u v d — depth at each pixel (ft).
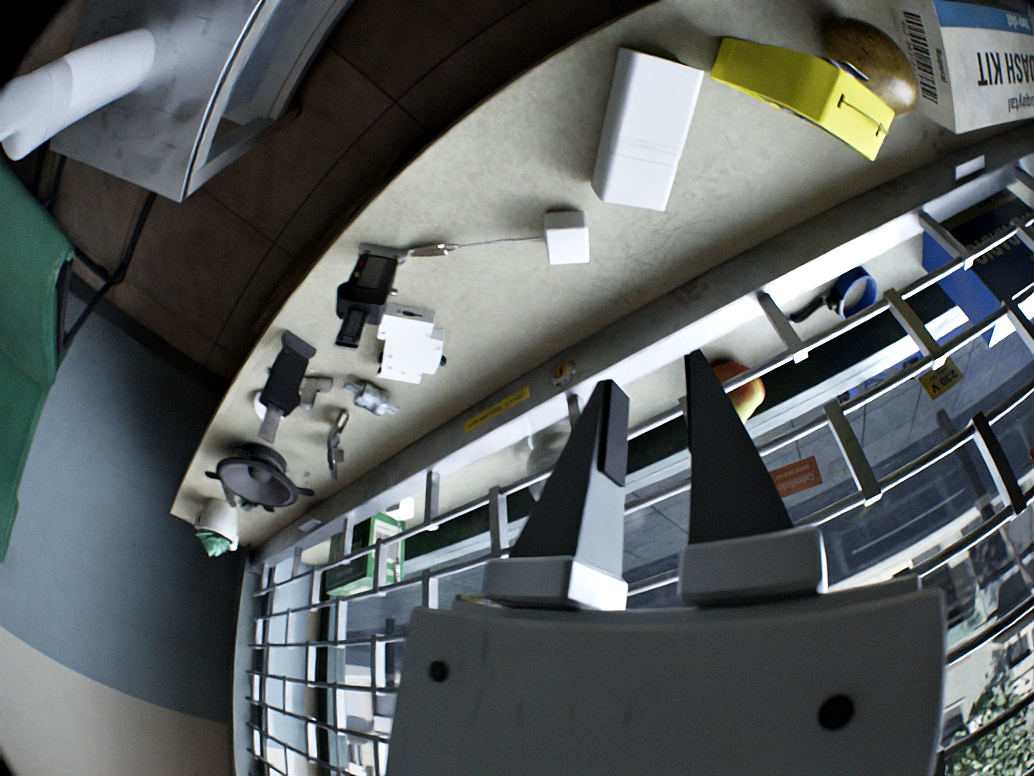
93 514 1.884
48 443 1.577
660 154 0.770
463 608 0.390
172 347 3.113
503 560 0.358
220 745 1.942
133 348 2.679
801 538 0.213
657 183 0.829
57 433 1.693
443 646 0.322
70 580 1.439
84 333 2.112
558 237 0.945
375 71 1.784
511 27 1.687
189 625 2.349
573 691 0.235
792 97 0.439
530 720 0.239
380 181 1.730
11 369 1.003
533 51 1.839
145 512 2.400
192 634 2.332
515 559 0.352
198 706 2.000
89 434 2.040
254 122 1.432
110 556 1.913
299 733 2.047
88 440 2.017
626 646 0.232
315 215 2.537
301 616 2.621
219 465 1.449
